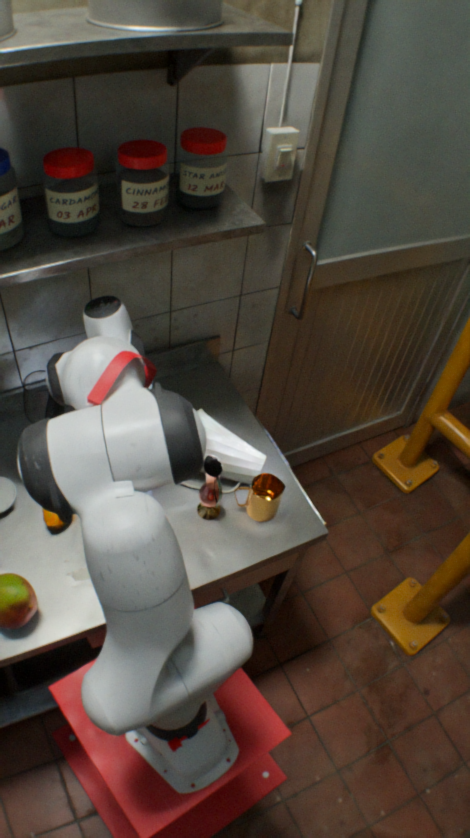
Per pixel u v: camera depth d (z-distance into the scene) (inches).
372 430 95.75
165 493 50.84
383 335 76.12
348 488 91.00
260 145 45.19
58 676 59.77
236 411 57.85
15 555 45.57
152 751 37.09
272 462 54.02
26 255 34.68
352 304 67.93
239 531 48.90
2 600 38.10
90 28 26.74
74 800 58.61
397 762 63.85
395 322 75.05
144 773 36.34
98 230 37.06
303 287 61.08
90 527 22.53
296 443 87.92
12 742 62.18
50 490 23.16
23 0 29.26
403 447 95.74
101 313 38.18
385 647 73.98
